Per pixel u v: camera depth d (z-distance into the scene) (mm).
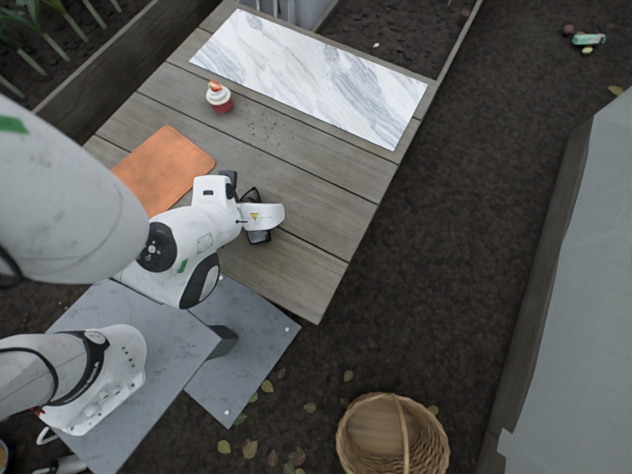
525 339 1217
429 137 1661
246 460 1133
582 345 972
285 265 630
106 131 734
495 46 1916
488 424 1185
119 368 522
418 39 1542
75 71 1362
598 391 848
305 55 832
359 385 1229
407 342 1291
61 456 1123
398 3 1632
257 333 1277
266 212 531
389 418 1184
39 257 181
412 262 1413
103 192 204
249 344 1261
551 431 919
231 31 857
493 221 1496
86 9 1557
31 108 1335
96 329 567
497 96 1774
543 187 1570
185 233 369
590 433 810
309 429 1172
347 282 1373
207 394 1194
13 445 1131
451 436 1176
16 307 1301
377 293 1360
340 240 652
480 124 1700
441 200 1529
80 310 618
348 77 808
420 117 772
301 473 1120
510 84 1809
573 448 829
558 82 1824
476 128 1690
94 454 534
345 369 1248
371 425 1174
